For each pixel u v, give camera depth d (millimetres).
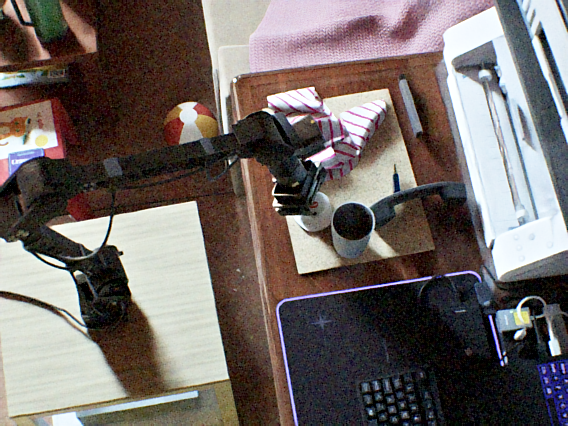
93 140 2805
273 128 1625
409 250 1812
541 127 1451
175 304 1963
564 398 1626
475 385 1655
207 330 1938
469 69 1941
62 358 1910
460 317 1736
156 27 2989
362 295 1772
